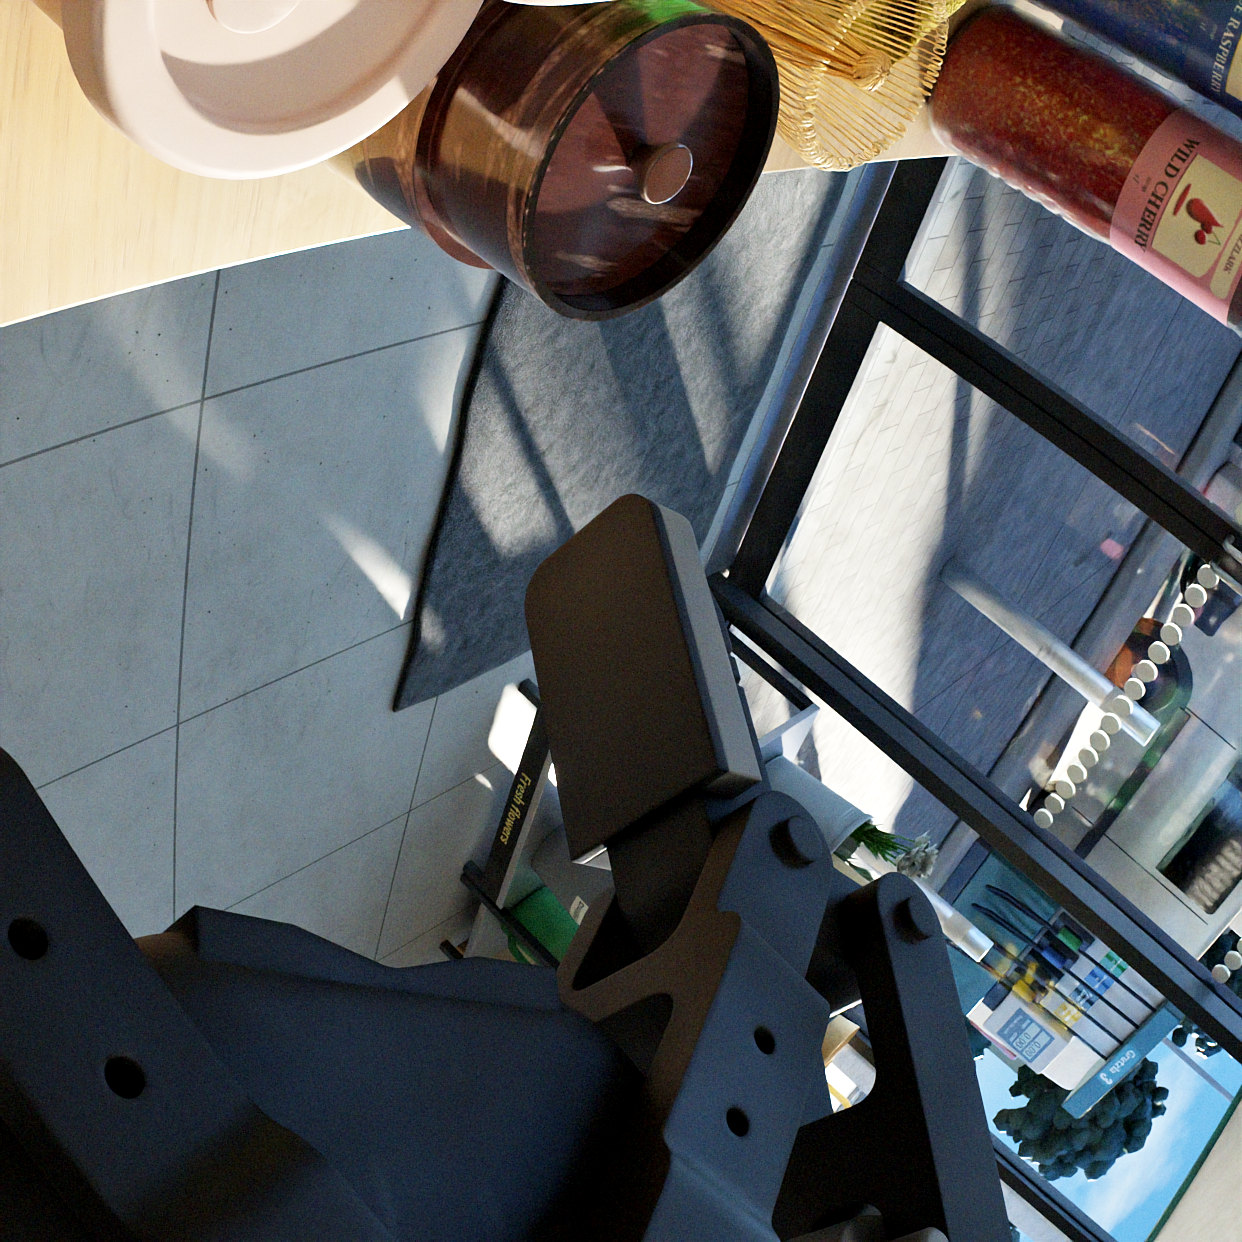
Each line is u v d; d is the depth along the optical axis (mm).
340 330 1689
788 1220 127
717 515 2921
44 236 278
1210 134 465
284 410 1709
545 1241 83
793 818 129
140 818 2038
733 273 2300
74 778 1846
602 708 144
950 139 541
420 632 2302
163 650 1830
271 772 2253
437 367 1891
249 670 2020
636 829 137
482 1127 86
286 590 1964
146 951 77
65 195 275
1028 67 495
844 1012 3291
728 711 136
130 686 1821
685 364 2388
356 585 2093
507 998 95
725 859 122
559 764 147
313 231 345
